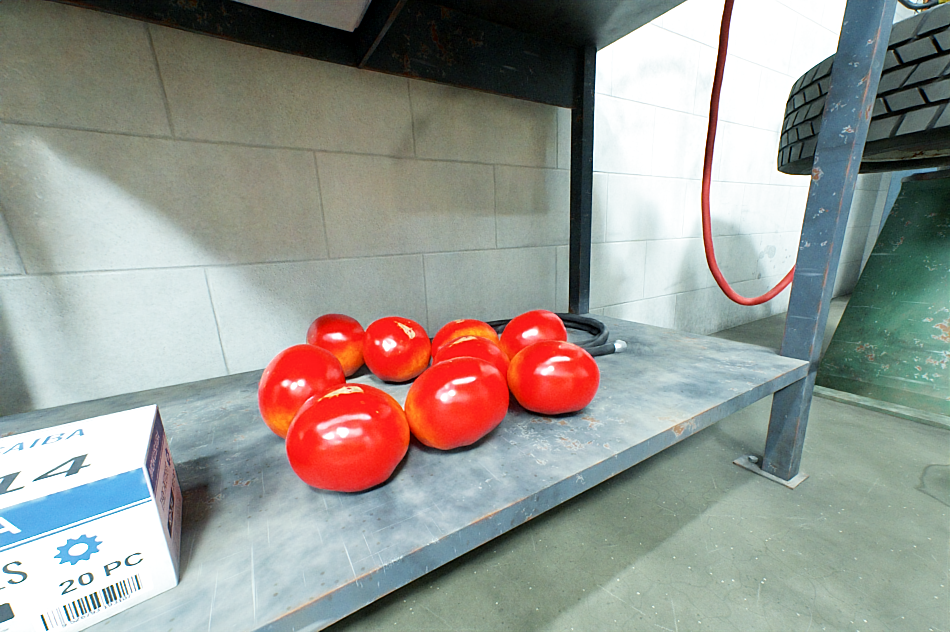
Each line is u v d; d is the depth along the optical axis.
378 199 0.794
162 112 0.600
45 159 0.549
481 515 0.299
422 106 0.806
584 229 0.972
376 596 0.258
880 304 0.928
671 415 0.448
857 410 0.916
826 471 0.695
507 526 0.313
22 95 0.529
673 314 1.450
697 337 0.766
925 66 0.677
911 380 0.892
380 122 0.768
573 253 0.999
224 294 0.685
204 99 0.622
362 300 0.817
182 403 0.540
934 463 0.714
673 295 1.426
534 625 0.439
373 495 0.328
